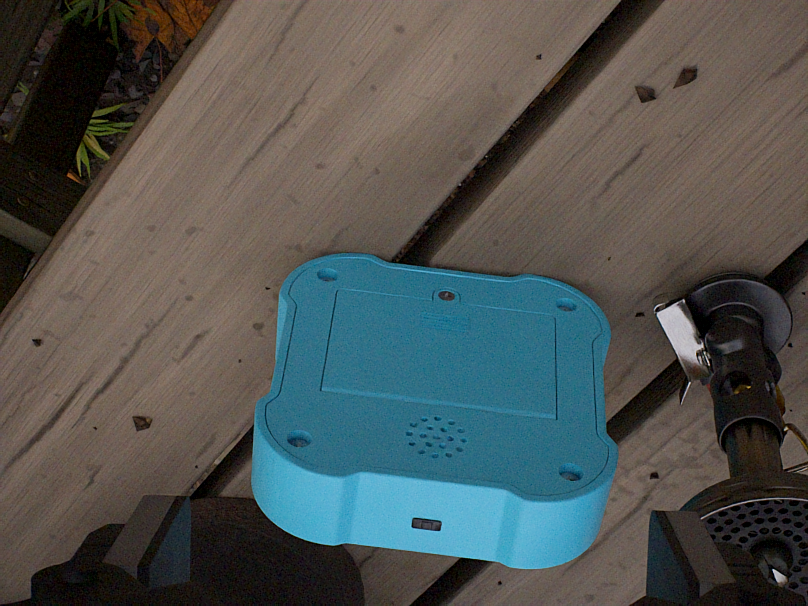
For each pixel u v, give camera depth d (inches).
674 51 14.10
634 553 17.92
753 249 15.32
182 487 17.75
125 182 15.32
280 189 15.25
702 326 15.56
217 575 16.64
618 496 17.40
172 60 50.88
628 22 14.30
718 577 8.62
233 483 17.68
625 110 14.49
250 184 15.24
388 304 15.04
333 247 15.63
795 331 15.88
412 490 13.31
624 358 16.23
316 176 15.13
